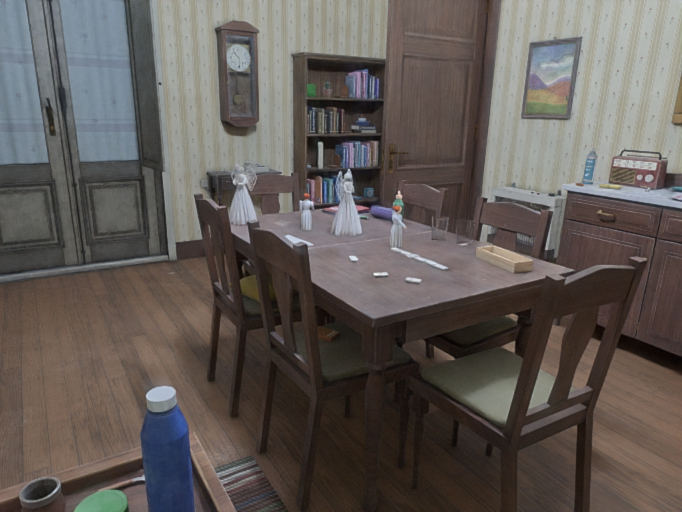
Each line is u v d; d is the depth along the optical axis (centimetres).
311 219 231.1
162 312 326.4
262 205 291.1
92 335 292.0
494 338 196.7
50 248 387.5
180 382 244.3
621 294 134.8
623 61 305.9
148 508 102.0
